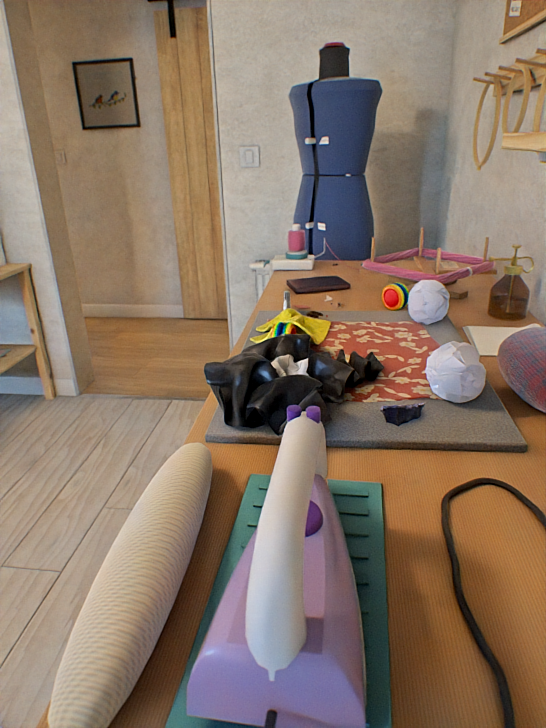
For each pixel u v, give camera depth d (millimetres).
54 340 2726
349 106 1579
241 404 672
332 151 1661
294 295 1280
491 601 429
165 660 389
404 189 2216
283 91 2122
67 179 3726
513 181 1250
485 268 1222
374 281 1380
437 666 378
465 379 685
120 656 347
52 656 1388
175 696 360
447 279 1138
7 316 2704
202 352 3367
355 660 320
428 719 343
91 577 1644
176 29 3203
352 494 554
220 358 3266
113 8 3252
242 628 318
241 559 381
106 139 3581
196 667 315
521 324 1043
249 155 2224
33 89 2344
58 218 2590
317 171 1725
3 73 2225
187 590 450
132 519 466
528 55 1154
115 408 2694
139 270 3937
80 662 342
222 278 3817
